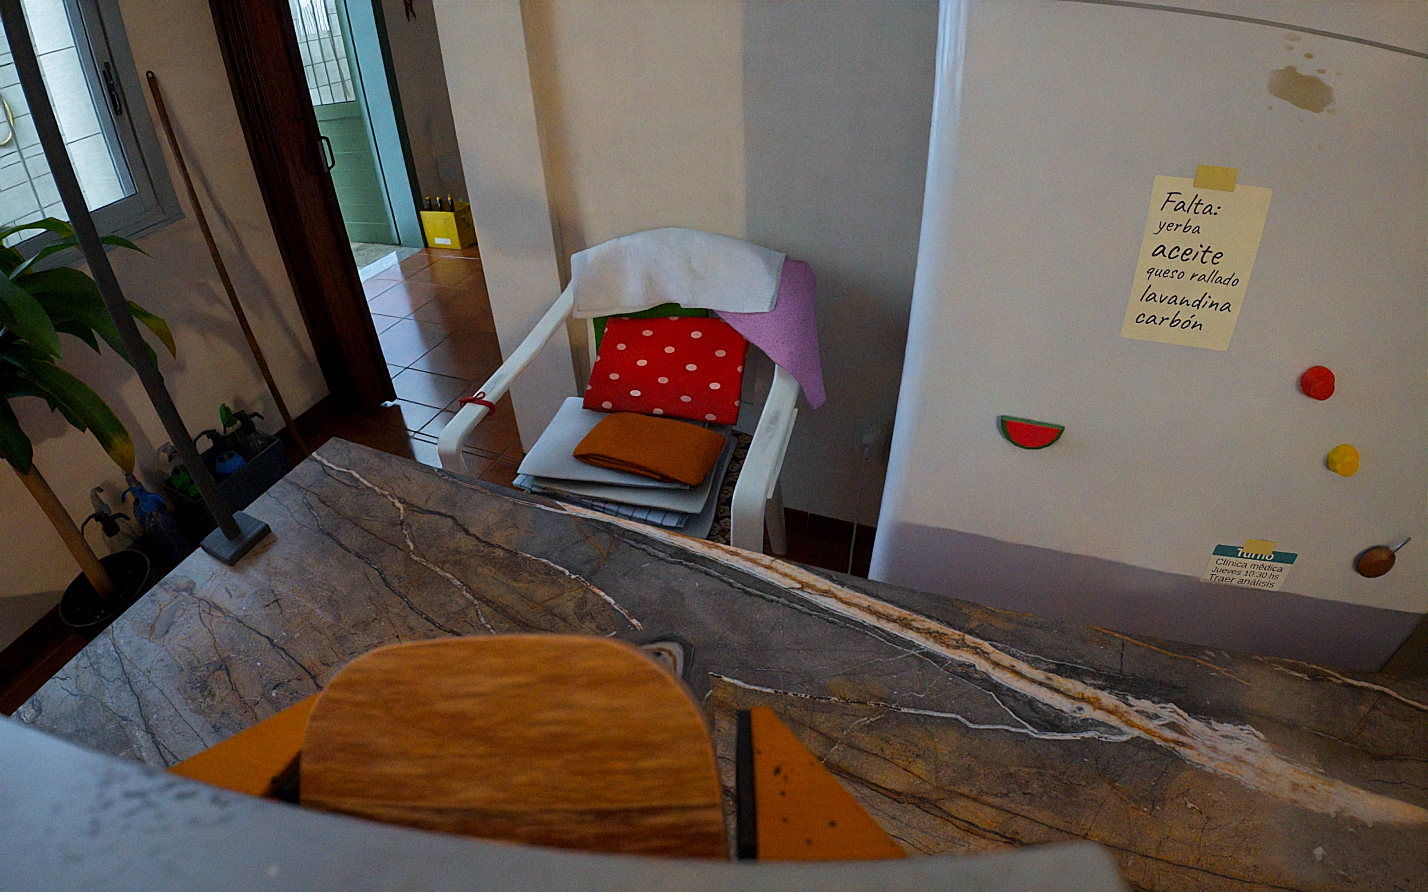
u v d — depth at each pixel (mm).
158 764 422
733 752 428
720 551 595
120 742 436
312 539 644
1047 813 357
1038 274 501
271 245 2045
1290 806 312
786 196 1262
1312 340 413
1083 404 536
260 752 76
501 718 73
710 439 1155
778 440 990
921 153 1108
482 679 75
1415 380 378
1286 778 329
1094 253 471
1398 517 429
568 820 69
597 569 588
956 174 492
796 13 1073
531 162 1432
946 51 453
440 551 621
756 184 1276
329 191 1977
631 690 73
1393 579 453
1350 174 346
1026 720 417
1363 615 484
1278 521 493
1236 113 371
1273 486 482
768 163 1243
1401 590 452
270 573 604
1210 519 527
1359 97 320
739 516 913
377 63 3400
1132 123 411
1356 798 298
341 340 2188
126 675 494
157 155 1615
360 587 585
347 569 606
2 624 1350
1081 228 467
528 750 72
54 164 417
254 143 1870
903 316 1284
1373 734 330
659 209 1399
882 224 1207
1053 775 378
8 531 1365
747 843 65
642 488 1123
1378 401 402
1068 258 483
